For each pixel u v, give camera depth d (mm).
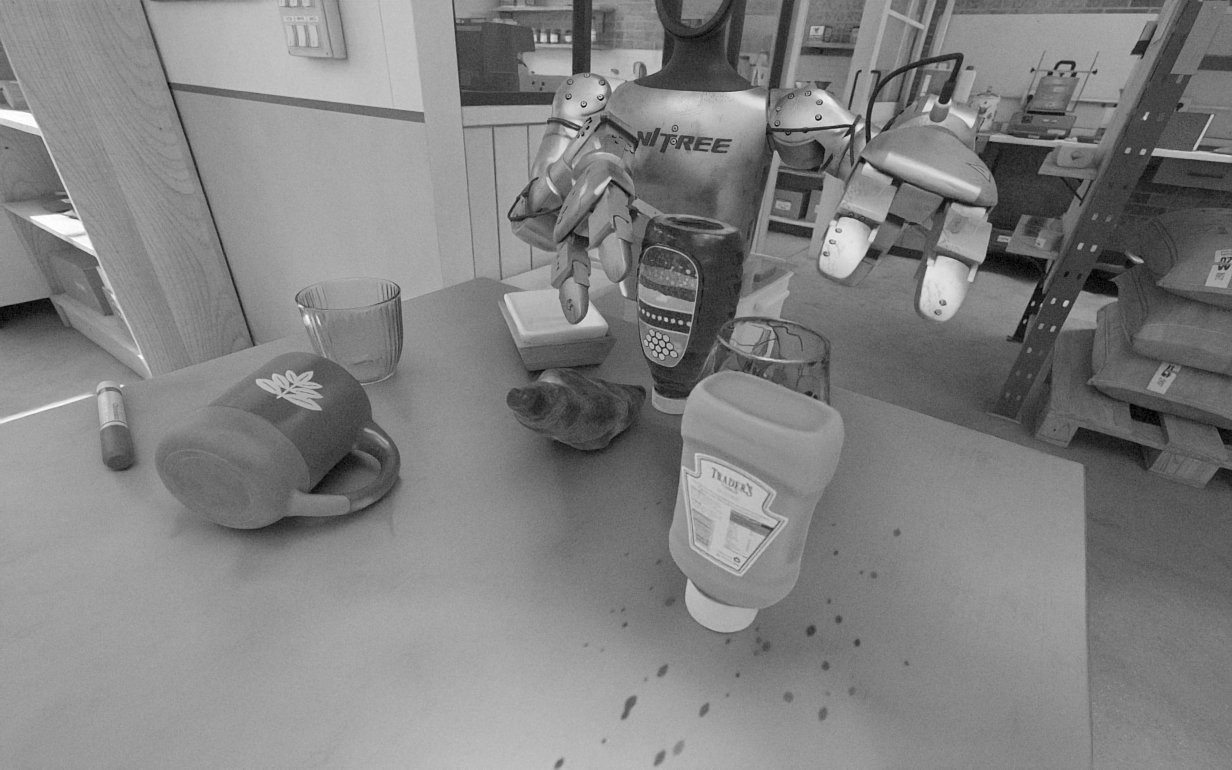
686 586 338
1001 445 490
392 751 249
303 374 377
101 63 1601
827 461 236
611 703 273
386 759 246
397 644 295
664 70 683
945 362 2616
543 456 444
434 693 273
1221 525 1697
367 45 1179
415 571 338
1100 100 3644
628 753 253
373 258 1491
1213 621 1379
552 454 447
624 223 443
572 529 376
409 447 446
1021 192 4082
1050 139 3430
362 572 335
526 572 342
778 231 4693
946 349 2749
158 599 311
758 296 1529
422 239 1339
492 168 1365
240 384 361
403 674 280
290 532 360
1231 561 1564
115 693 265
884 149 345
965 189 332
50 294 2403
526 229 673
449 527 371
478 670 284
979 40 3871
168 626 297
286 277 1827
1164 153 3160
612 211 442
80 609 303
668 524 384
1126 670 1248
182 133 1801
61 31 1517
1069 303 1928
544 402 382
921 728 269
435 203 1266
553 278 481
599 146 542
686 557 300
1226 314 1794
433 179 1240
